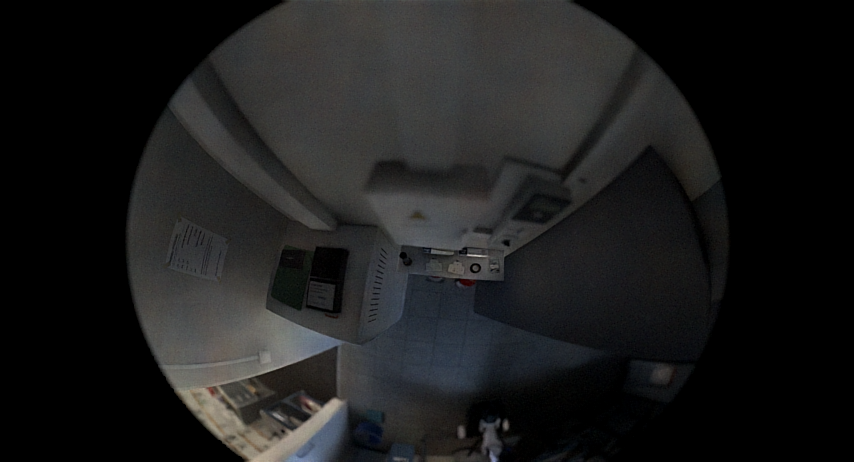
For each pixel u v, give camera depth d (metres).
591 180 0.291
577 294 0.378
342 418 0.920
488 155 0.320
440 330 1.567
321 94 0.175
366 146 0.324
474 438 0.900
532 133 0.234
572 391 1.034
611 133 0.127
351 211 0.664
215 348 0.200
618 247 0.247
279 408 0.869
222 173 0.298
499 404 1.038
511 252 0.975
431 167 0.333
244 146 0.196
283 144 0.283
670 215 0.087
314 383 1.238
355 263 0.678
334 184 0.476
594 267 0.329
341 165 0.388
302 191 0.476
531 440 0.597
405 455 0.628
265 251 0.634
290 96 0.157
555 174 0.298
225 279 0.371
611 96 0.076
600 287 0.290
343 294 0.623
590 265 0.346
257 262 0.578
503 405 1.070
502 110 0.205
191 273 0.190
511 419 1.003
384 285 0.913
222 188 0.321
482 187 0.331
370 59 0.123
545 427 0.796
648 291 0.133
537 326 0.545
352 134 0.287
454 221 0.429
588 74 0.067
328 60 0.107
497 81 0.151
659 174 0.096
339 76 0.146
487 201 0.322
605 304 0.256
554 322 0.450
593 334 0.259
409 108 0.197
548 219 0.389
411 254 0.947
